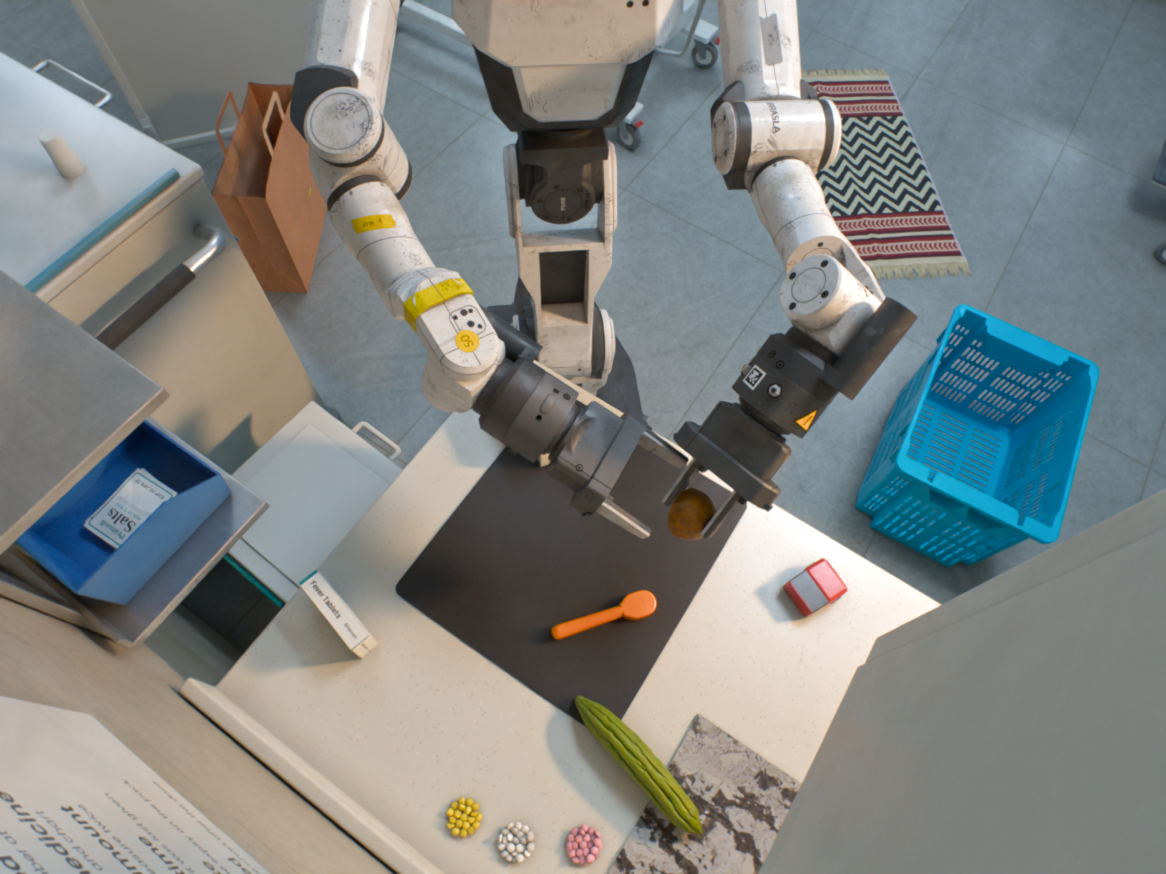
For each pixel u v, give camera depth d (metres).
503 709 0.848
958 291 2.328
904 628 0.402
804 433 0.719
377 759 0.817
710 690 0.869
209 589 1.782
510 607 0.900
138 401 0.582
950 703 0.288
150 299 1.068
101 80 2.580
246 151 2.038
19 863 0.266
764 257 2.350
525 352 0.762
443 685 0.856
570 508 0.963
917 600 0.931
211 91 2.333
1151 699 0.180
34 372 0.590
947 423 2.099
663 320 2.216
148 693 0.688
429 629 0.885
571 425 0.745
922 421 2.098
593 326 1.362
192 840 0.409
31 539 0.729
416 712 0.841
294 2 2.186
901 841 0.259
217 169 2.408
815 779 0.387
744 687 0.872
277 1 2.166
